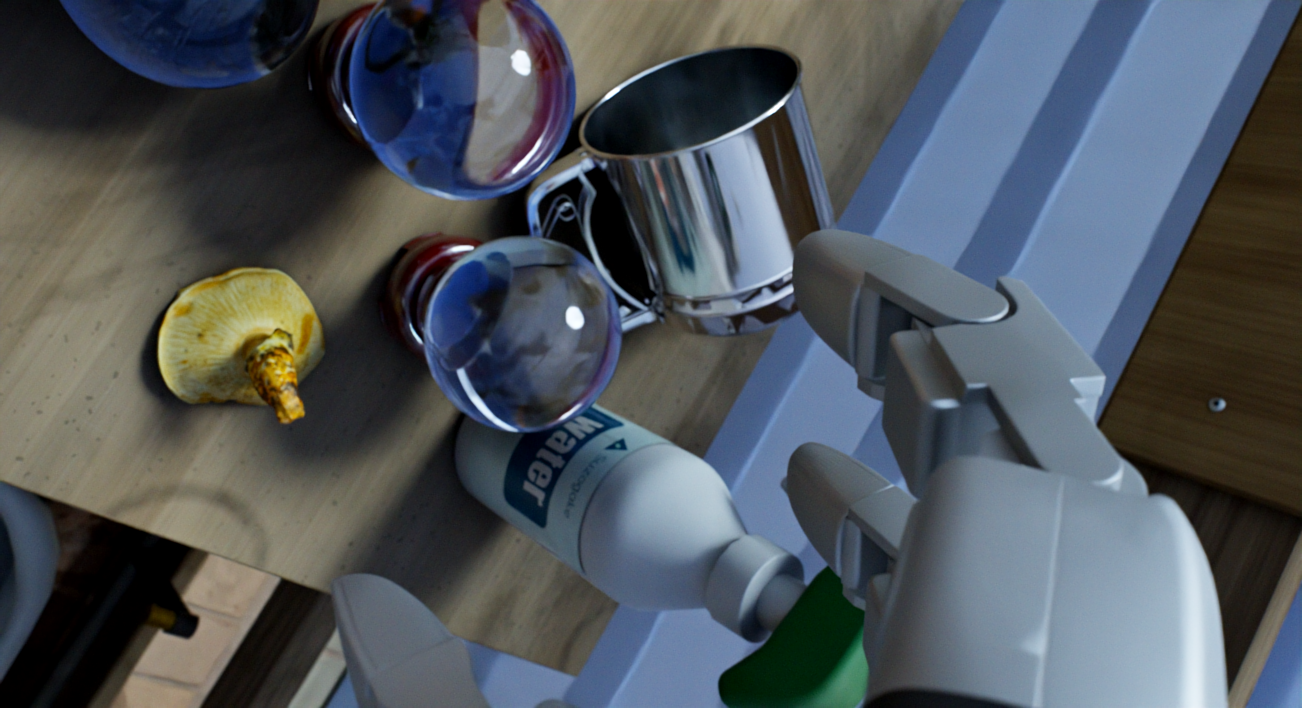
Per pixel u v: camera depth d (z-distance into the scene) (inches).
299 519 16.23
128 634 43.11
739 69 18.38
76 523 45.25
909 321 7.04
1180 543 4.14
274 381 13.27
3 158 12.04
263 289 14.36
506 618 20.12
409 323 15.62
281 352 13.53
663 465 14.92
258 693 33.02
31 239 12.48
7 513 29.90
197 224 13.85
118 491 14.09
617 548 14.43
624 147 18.76
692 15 19.15
